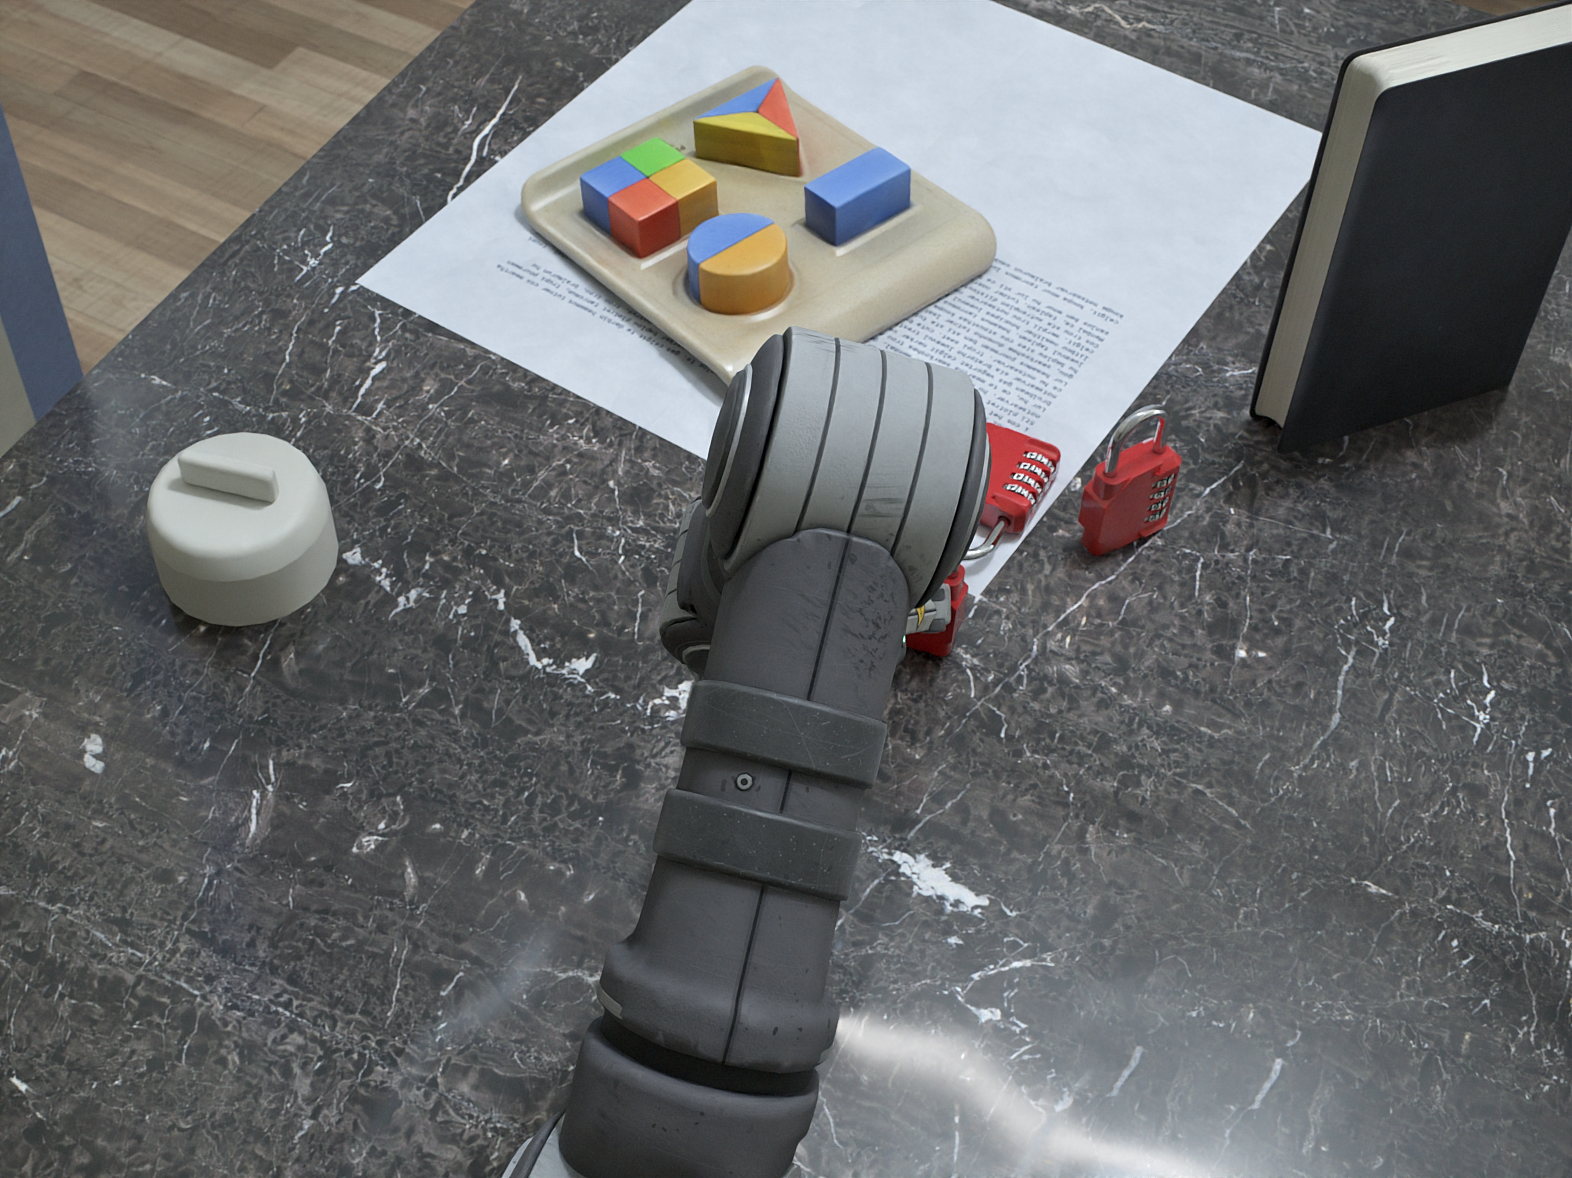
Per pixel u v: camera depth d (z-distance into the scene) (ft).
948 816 2.892
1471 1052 2.679
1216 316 3.537
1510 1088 2.647
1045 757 2.958
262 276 3.551
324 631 3.073
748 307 3.417
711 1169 1.511
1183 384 3.432
